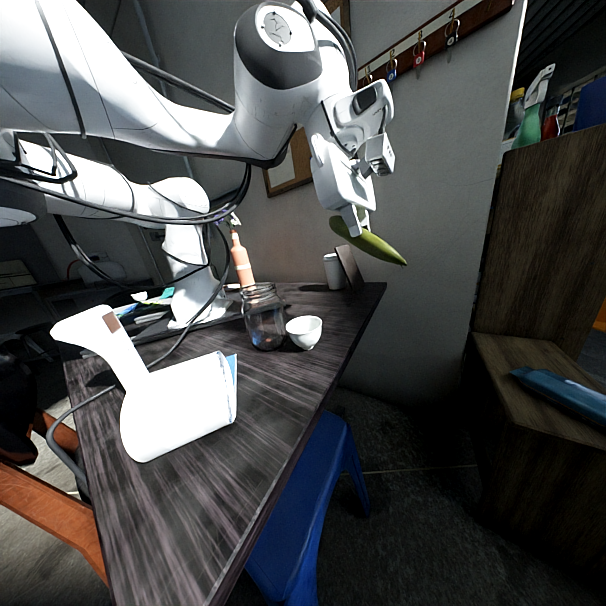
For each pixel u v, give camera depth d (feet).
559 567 1.470
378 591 1.496
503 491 1.495
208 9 2.344
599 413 1.074
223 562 0.378
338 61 0.779
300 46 0.672
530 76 6.499
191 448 0.617
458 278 1.948
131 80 0.628
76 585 1.756
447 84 1.516
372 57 1.697
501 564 1.529
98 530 0.457
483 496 1.636
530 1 4.566
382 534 1.773
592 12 5.023
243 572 1.684
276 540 0.937
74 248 1.164
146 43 2.912
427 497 1.966
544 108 6.358
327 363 0.931
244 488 0.491
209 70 2.648
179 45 2.768
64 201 0.991
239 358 1.096
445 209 1.805
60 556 1.956
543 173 1.544
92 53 0.519
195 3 2.407
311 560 0.955
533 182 1.588
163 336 1.568
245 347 1.211
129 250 6.462
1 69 0.451
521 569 1.494
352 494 2.078
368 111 0.756
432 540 1.696
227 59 2.446
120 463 0.605
